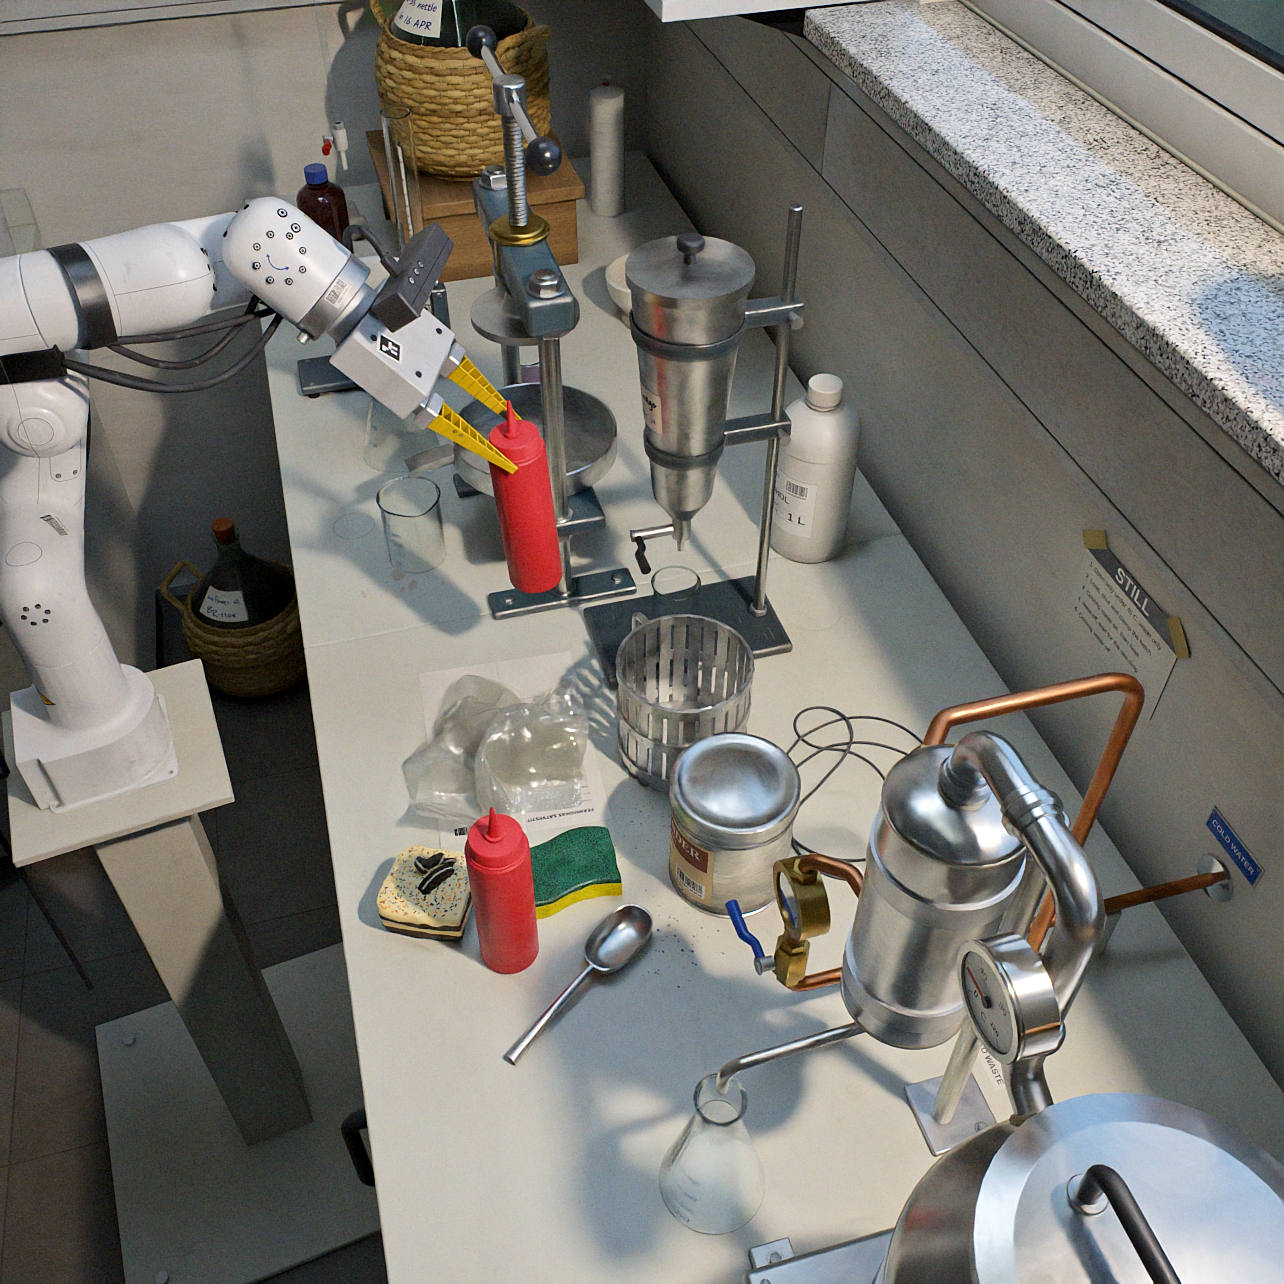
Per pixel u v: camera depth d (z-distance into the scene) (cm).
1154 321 84.7
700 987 110.1
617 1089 103.5
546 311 117.5
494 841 100.3
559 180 193.5
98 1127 193.2
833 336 168.5
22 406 101.1
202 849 145.6
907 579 148.0
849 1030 85.5
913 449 151.4
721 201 202.3
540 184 192.5
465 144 185.4
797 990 101.6
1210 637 96.8
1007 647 138.2
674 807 109.2
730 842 106.6
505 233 124.3
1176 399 95.2
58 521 119.5
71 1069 200.0
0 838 136.5
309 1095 195.3
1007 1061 60.8
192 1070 198.4
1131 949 112.4
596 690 135.7
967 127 107.5
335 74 214.5
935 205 125.5
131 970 212.6
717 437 119.7
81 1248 180.5
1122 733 82.5
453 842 121.4
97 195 217.6
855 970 79.8
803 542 147.6
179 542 271.4
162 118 211.9
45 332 97.3
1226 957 110.3
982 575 140.6
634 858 120.0
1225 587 94.0
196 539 272.1
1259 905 104.4
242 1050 172.2
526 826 122.7
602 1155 99.6
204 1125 192.0
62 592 115.2
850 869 87.8
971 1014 64.2
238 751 247.1
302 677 256.9
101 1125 193.5
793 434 138.9
